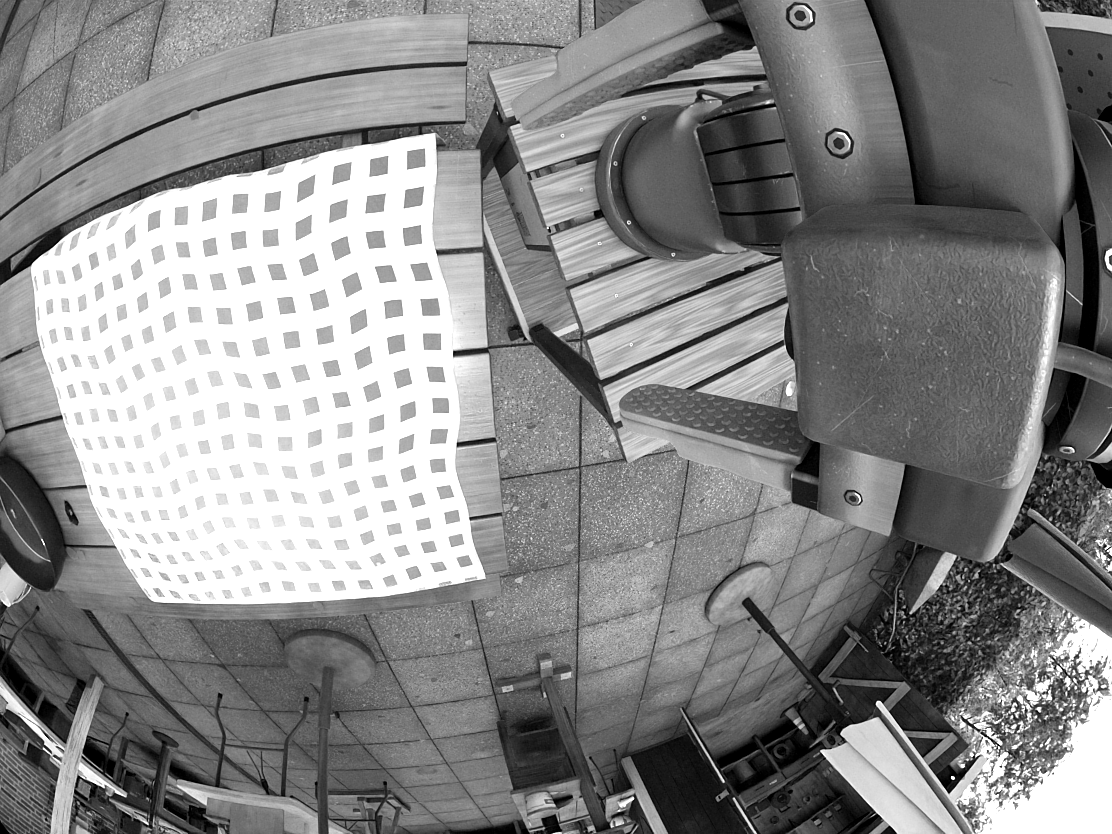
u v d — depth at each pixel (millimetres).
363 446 592
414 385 583
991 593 2215
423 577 702
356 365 546
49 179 346
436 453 632
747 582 2220
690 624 2333
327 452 577
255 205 416
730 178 285
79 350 364
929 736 2030
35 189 327
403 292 530
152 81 404
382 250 500
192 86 461
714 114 269
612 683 2369
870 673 2917
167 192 358
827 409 51
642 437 618
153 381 441
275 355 502
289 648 1496
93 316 361
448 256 532
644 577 2005
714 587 2250
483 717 2162
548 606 1887
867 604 3479
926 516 64
